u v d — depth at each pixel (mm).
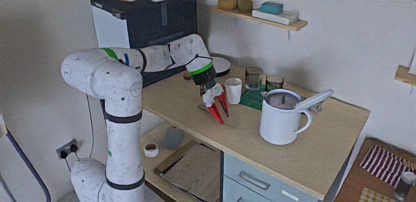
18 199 1644
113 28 1759
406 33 1145
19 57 1407
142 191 950
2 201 1554
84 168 1012
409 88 1234
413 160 1308
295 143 1215
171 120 1356
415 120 1274
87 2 1616
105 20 1700
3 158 1495
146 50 1121
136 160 894
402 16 1125
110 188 904
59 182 1870
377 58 1276
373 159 1288
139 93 820
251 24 1627
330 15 1329
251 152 1176
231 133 1273
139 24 1405
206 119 1355
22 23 1359
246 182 1270
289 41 1523
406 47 1170
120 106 798
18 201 1647
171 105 1448
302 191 1085
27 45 1421
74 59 847
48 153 1736
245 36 1688
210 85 1234
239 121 1341
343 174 1601
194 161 2035
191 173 1944
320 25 1383
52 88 1626
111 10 1427
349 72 1395
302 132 1272
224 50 1832
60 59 1607
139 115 844
